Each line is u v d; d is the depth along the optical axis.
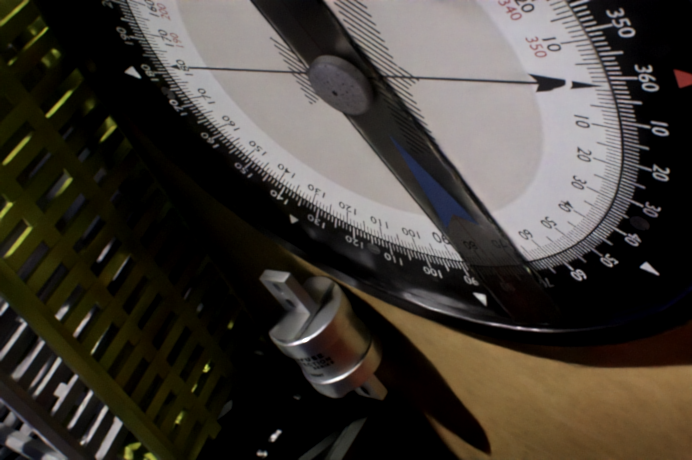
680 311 0.250
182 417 0.422
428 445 0.438
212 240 0.385
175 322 0.381
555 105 0.220
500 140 0.239
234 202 0.330
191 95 0.296
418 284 0.316
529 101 0.223
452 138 0.248
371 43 0.235
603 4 0.191
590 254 0.256
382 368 0.397
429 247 0.295
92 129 0.334
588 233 0.250
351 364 0.354
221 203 0.335
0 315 0.337
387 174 0.276
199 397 0.399
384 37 0.231
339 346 0.349
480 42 0.216
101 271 0.346
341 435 0.400
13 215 0.312
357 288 0.333
